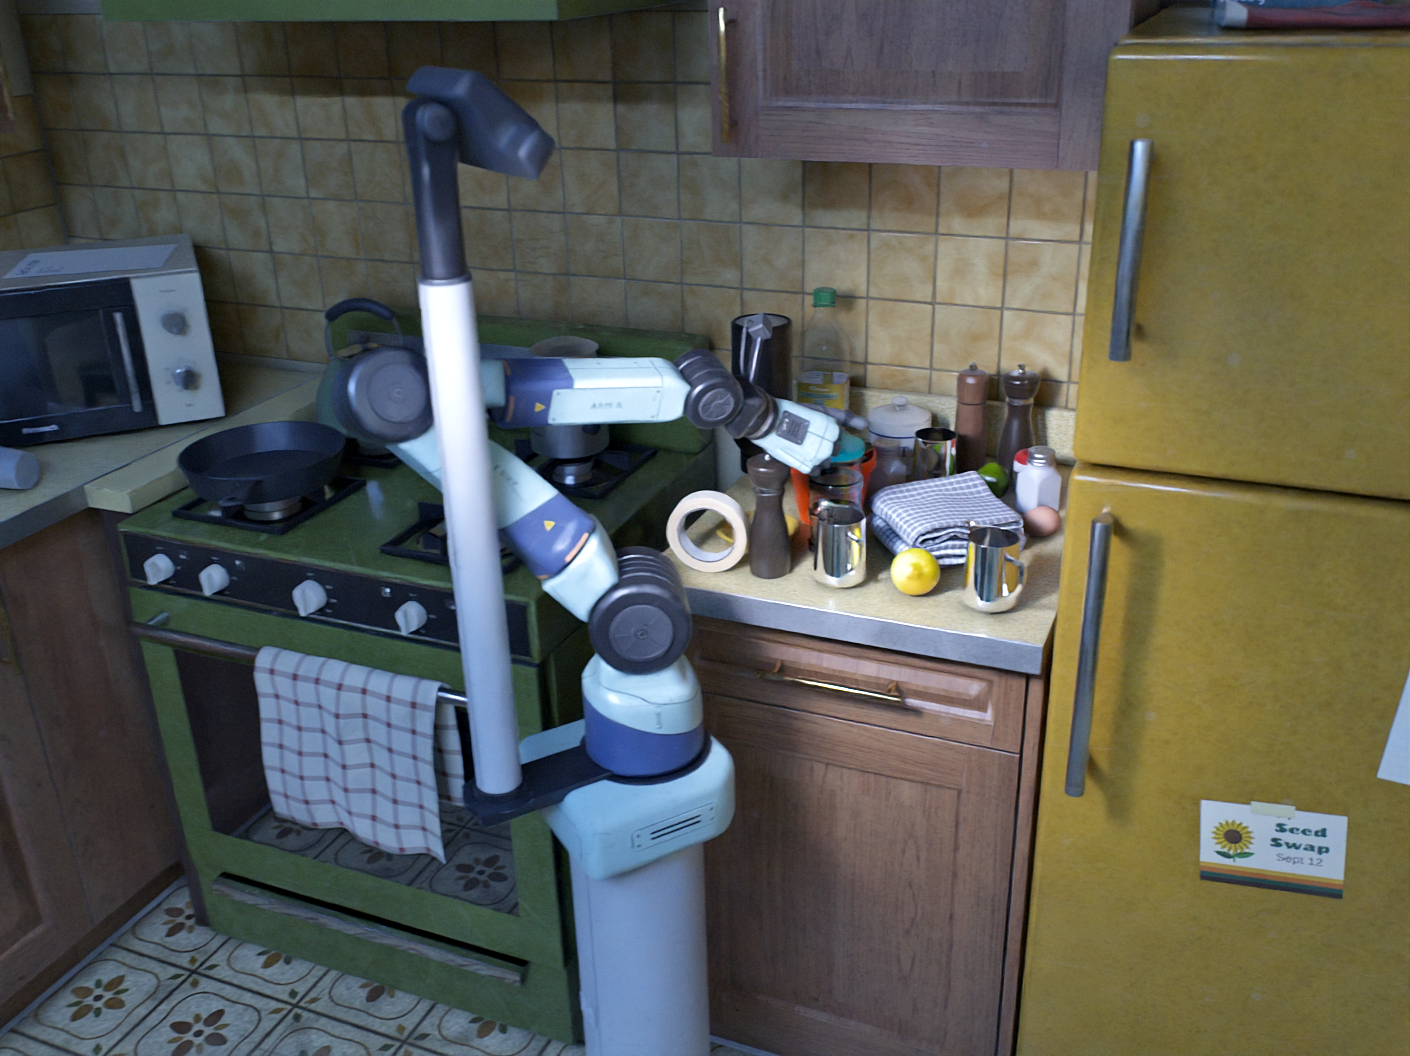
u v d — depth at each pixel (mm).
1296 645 1406
